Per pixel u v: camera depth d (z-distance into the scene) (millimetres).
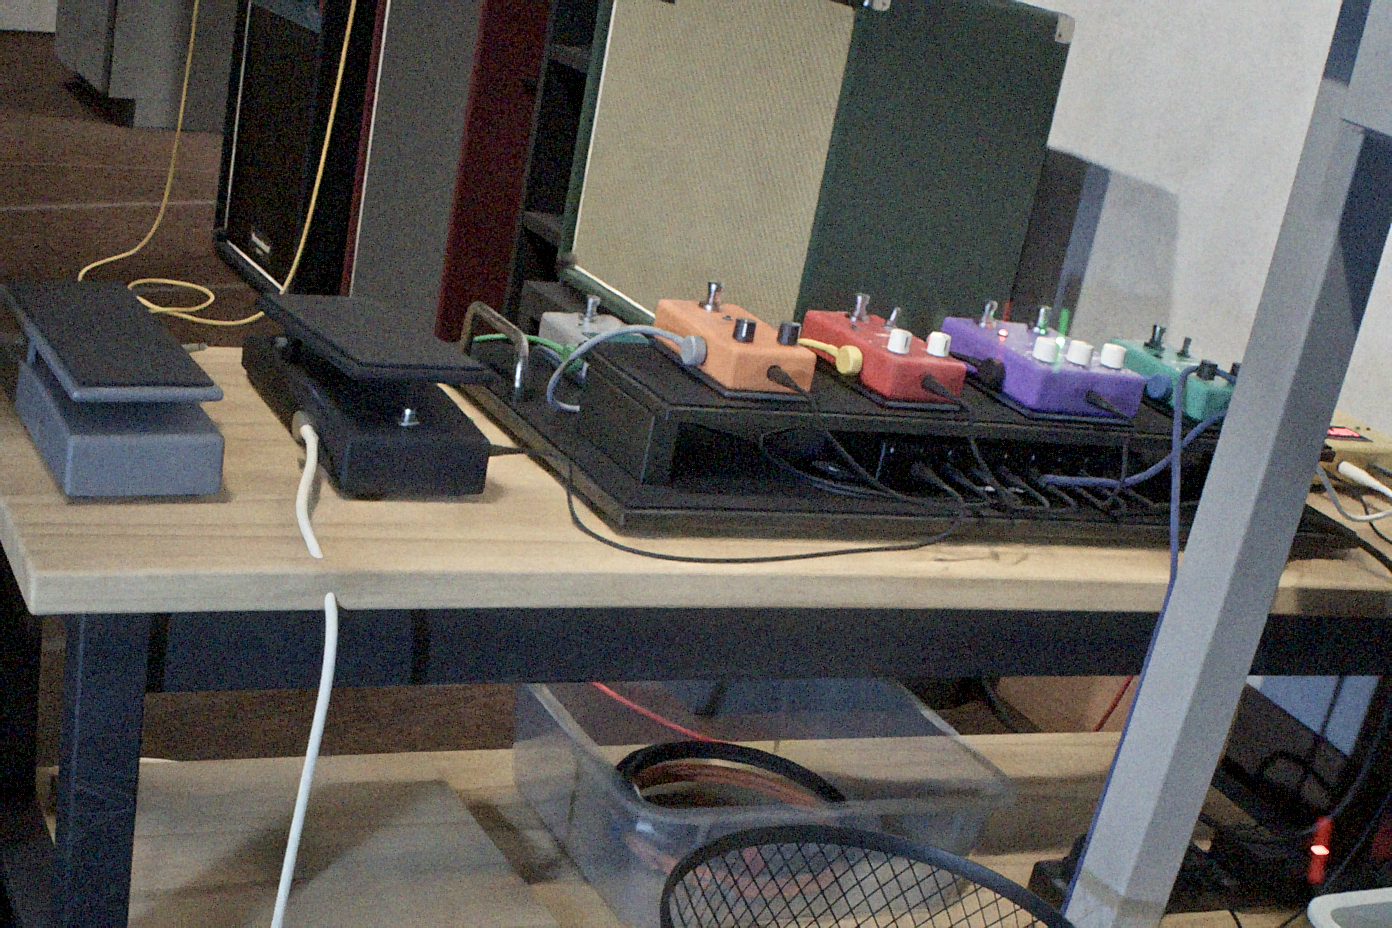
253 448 1211
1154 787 1202
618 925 1405
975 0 1737
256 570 1043
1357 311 1050
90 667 1078
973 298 1911
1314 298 1037
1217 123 1811
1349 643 1415
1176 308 1899
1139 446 1278
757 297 1951
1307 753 1771
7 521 1066
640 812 1469
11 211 3665
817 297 1852
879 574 1177
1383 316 1643
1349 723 1731
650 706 2053
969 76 1776
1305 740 1768
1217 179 1822
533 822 1521
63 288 1228
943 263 1878
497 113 2573
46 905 1327
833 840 1215
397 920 1342
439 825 1465
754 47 1908
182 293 3262
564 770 1605
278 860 1389
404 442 1141
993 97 1796
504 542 1125
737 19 1932
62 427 1081
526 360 1292
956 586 1201
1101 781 1740
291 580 1052
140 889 1331
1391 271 1628
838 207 1807
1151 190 1913
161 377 1084
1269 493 1100
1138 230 1939
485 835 1461
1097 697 2056
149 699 1909
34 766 1450
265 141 3265
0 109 4646
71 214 3696
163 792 1452
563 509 1189
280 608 1059
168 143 4471
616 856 1492
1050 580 1224
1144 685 1204
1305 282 1041
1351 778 1716
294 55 3101
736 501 1185
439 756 1596
